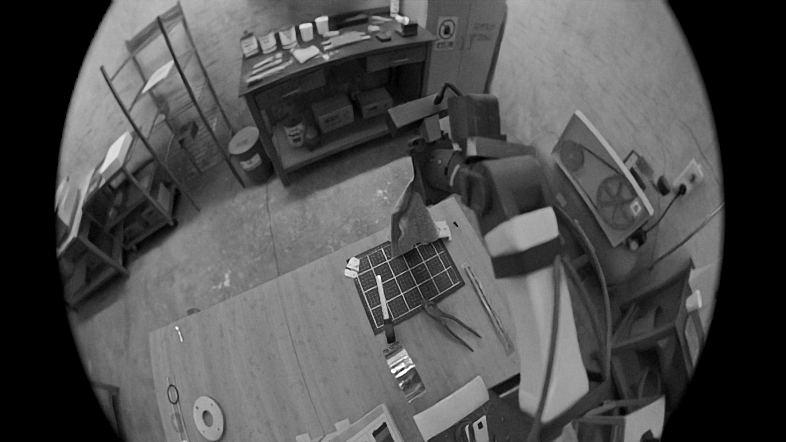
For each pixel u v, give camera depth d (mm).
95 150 934
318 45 1350
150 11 709
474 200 239
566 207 1388
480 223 246
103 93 759
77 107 581
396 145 2054
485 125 246
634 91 885
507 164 215
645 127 893
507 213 195
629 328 1068
